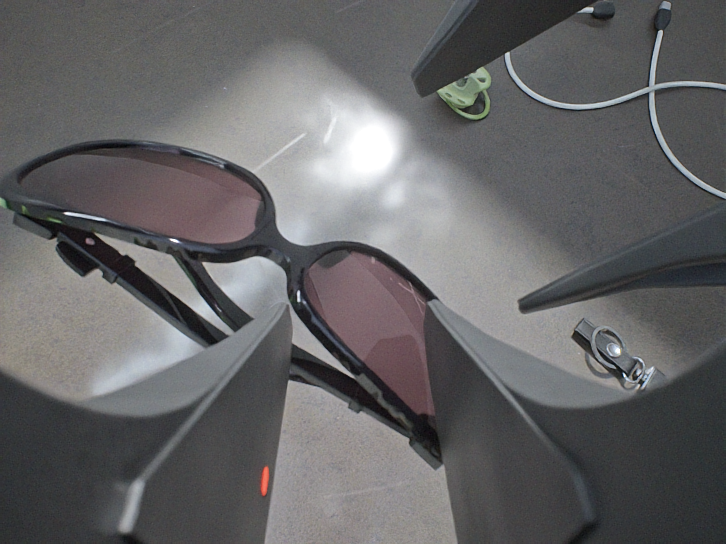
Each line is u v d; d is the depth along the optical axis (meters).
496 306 0.448
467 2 0.129
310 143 0.492
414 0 0.560
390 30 0.544
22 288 0.429
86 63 0.508
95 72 0.505
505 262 0.463
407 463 0.401
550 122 0.517
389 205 0.475
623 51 0.553
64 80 0.499
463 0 0.130
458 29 0.134
